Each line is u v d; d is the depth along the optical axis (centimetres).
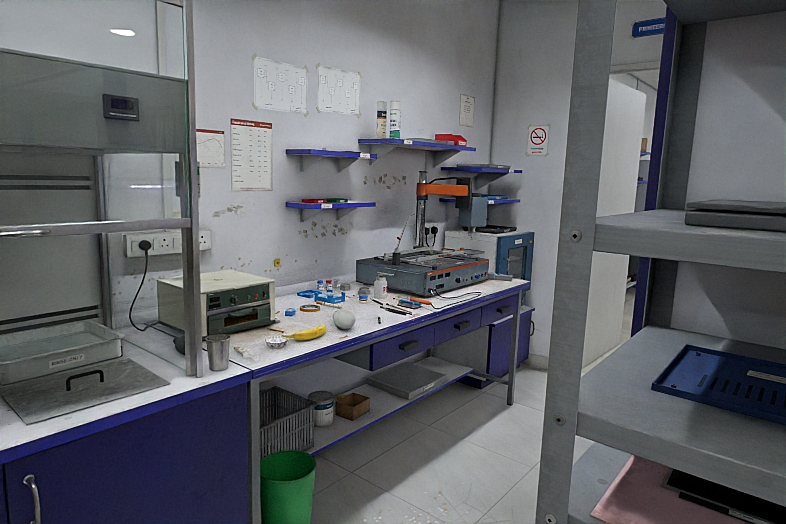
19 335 158.5
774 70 76.0
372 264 266.0
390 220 300.5
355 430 240.9
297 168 242.6
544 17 344.8
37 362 141.3
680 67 83.4
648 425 52.3
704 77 81.6
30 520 113.3
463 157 352.4
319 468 237.4
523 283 291.2
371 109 276.4
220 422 148.4
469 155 358.0
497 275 297.2
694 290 85.6
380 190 290.3
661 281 88.4
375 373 307.6
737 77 78.9
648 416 54.3
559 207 351.7
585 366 375.9
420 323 224.5
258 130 223.3
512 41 360.7
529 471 240.8
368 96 273.4
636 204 655.5
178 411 137.7
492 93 371.4
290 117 235.8
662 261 88.0
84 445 120.2
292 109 235.9
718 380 64.5
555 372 55.9
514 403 312.6
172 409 136.3
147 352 164.0
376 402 271.0
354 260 281.0
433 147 288.5
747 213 51.7
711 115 81.6
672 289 87.5
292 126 237.3
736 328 82.4
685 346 75.3
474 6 339.7
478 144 365.4
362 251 285.1
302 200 240.6
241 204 221.5
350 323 190.0
